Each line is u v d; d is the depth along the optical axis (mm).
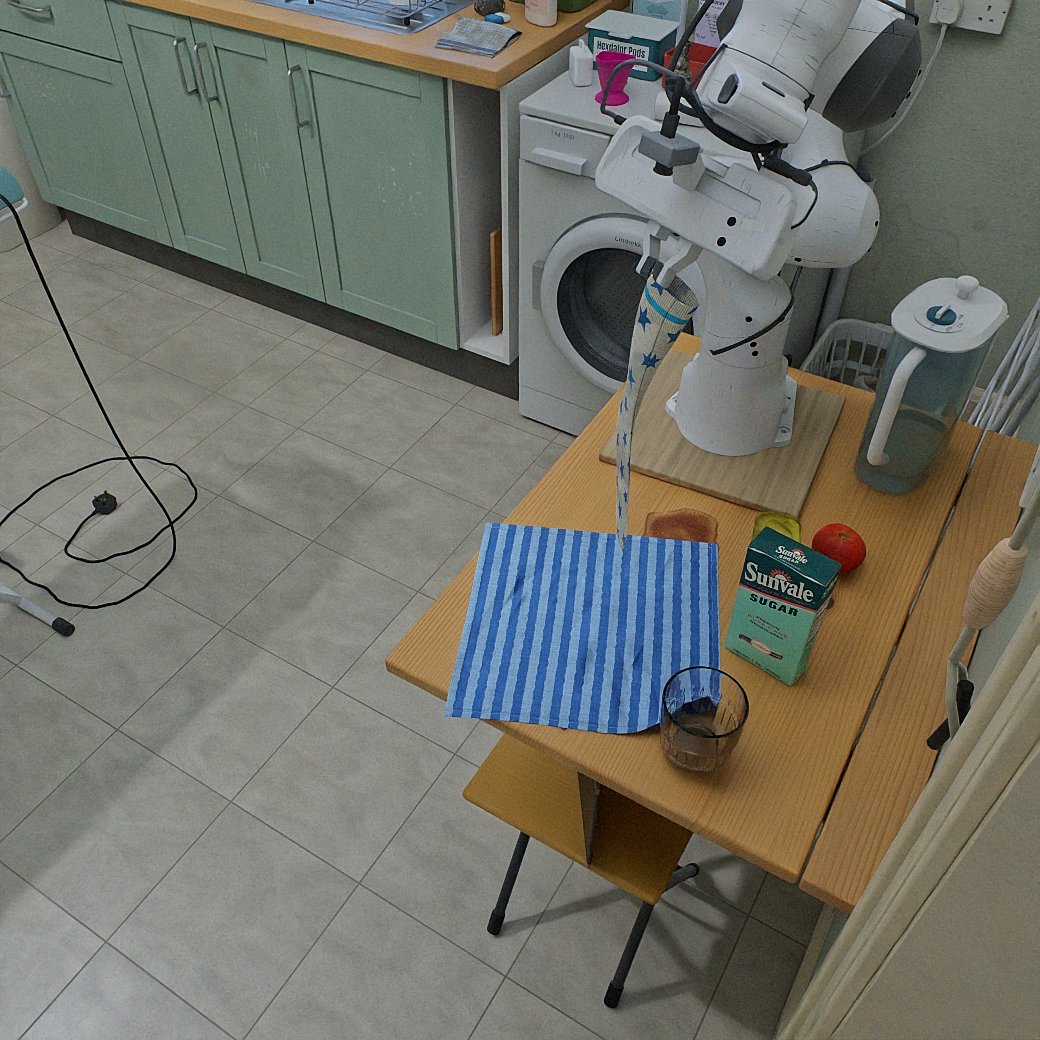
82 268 3189
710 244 834
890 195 2337
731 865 1738
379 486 2443
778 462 1357
